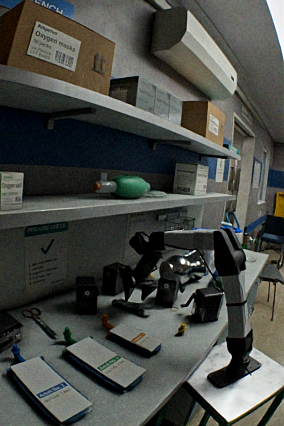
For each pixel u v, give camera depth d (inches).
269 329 90.65
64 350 25.08
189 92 64.51
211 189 88.63
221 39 69.69
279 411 47.22
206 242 29.19
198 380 26.18
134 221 53.55
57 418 15.58
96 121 37.35
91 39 24.09
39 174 33.76
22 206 24.66
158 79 52.08
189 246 30.88
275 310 106.66
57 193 36.93
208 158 81.91
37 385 18.84
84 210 27.01
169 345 29.57
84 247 43.08
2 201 21.35
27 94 22.16
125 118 33.21
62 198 33.00
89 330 31.11
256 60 79.74
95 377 22.67
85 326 31.88
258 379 25.53
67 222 39.06
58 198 32.64
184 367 25.40
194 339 31.06
